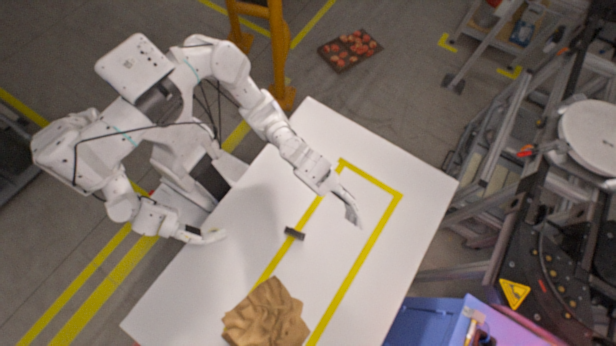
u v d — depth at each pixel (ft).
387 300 3.421
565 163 3.629
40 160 1.985
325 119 4.404
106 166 2.225
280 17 5.271
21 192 6.446
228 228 3.708
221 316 3.308
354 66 8.153
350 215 3.132
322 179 2.978
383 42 8.548
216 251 3.591
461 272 4.021
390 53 8.383
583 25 4.849
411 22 8.913
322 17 8.896
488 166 4.669
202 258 3.554
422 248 3.673
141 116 2.229
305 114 4.430
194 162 3.514
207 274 3.482
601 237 3.346
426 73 8.122
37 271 5.808
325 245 3.656
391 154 4.196
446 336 3.339
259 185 3.952
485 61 8.359
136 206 2.940
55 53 8.049
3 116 6.150
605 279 3.162
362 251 3.638
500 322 3.238
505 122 5.016
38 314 5.508
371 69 8.126
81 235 6.110
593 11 4.949
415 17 9.006
